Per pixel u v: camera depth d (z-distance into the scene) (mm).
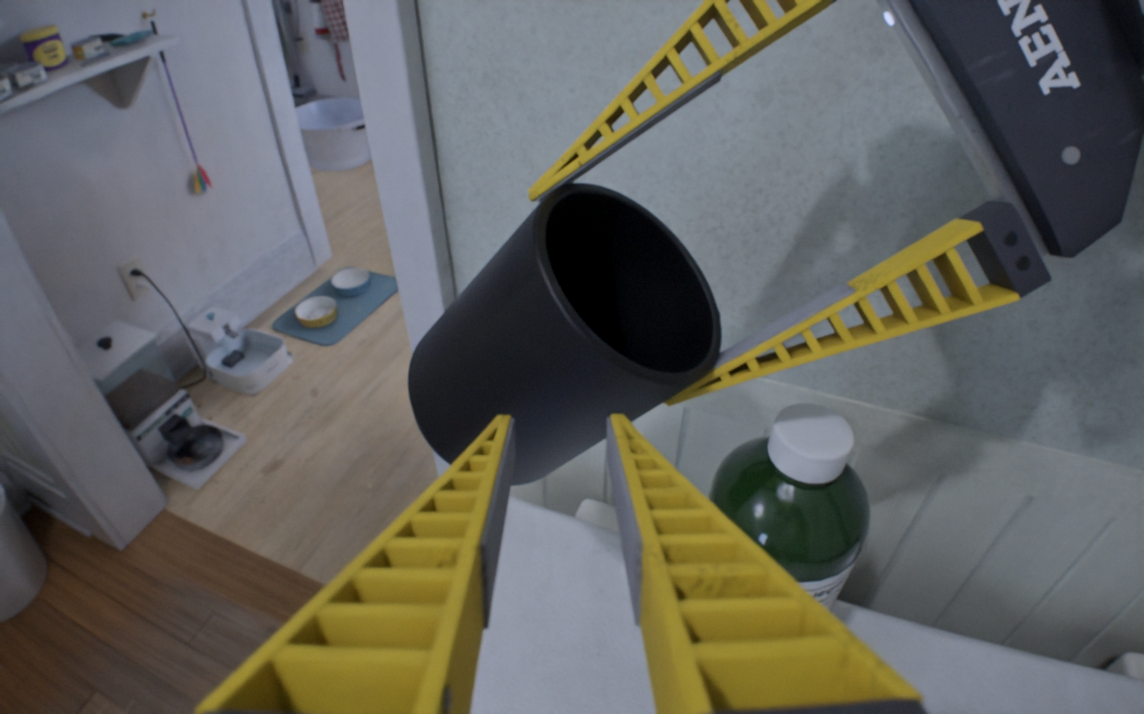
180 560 1389
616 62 356
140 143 1597
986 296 207
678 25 332
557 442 233
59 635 1228
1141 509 392
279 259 2171
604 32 349
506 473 161
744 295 416
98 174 1507
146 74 1447
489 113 405
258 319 2110
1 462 1410
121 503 1374
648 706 397
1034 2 174
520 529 502
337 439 1696
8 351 1067
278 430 1718
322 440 1692
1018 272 197
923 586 513
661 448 529
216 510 1506
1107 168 180
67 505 1374
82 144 1446
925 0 182
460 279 500
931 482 447
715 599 97
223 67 1780
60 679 1153
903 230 353
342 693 83
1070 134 180
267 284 2145
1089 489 400
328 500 1540
